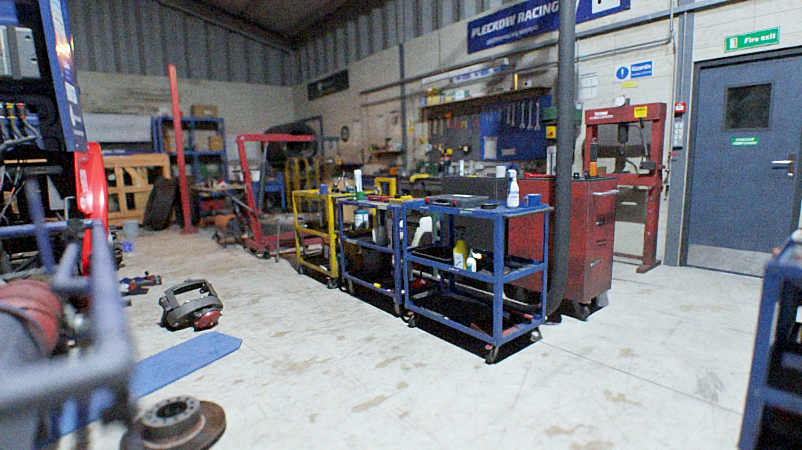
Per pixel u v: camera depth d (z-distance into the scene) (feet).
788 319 4.278
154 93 28.436
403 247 9.024
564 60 7.772
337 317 9.886
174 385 6.929
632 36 13.400
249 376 7.203
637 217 14.049
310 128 31.530
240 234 18.924
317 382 6.961
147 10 27.815
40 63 6.969
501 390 6.547
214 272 14.349
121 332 2.073
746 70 11.252
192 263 15.769
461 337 8.570
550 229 9.359
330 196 11.487
